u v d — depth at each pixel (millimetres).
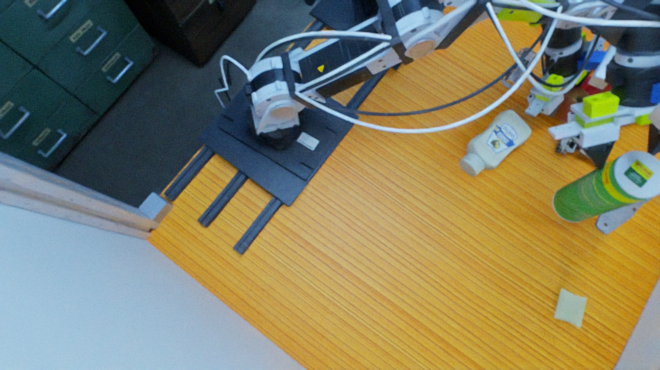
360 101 780
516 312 703
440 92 810
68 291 327
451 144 782
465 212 747
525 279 717
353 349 683
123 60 1623
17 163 412
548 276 719
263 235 730
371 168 766
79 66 1453
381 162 770
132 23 1551
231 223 735
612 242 737
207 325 512
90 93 1574
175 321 442
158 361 326
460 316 699
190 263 715
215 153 767
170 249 721
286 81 569
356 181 759
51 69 1360
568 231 741
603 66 625
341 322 694
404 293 708
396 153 775
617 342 692
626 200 518
